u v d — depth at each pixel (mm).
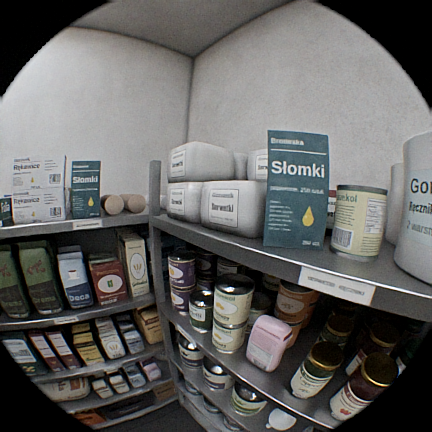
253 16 543
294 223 274
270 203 282
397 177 250
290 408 202
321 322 498
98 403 472
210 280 661
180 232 449
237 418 359
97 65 629
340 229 235
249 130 778
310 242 269
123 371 794
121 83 778
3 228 274
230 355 402
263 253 265
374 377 121
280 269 242
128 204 626
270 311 573
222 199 375
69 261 488
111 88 749
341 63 364
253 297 546
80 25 391
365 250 198
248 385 298
